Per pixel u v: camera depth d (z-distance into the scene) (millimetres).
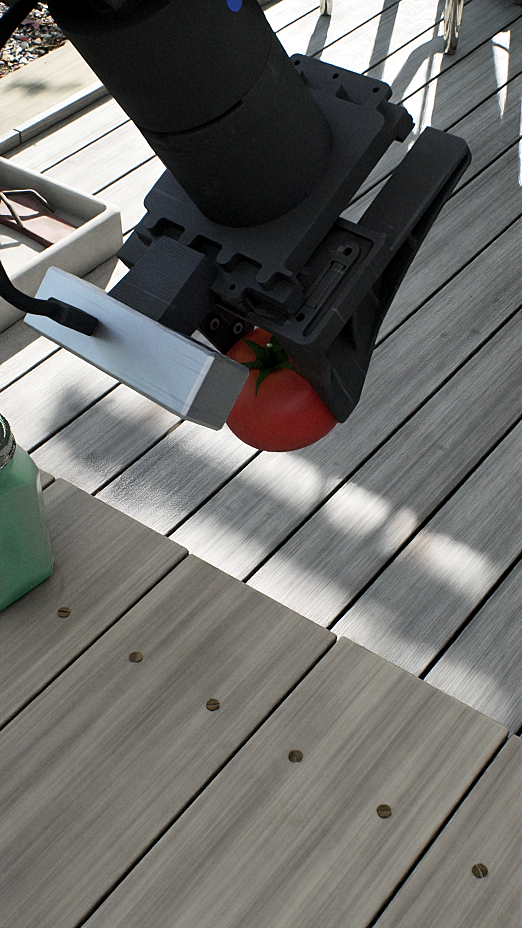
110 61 396
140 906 612
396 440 2047
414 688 704
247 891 617
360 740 680
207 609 747
